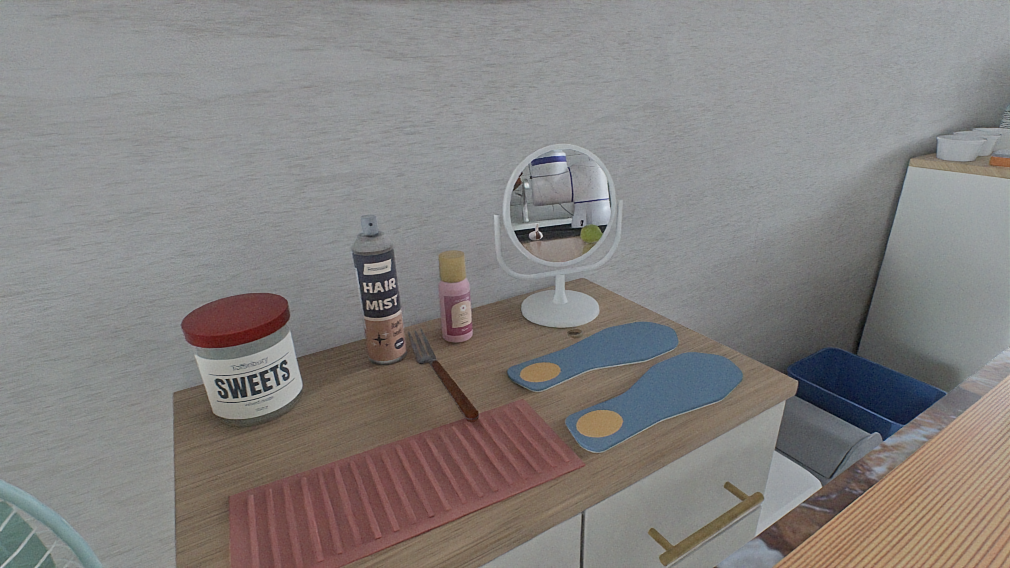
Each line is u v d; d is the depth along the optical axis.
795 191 1.182
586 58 0.778
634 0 0.787
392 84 0.645
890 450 0.432
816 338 1.485
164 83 0.527
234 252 0.615
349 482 0.468
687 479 0.539
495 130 0.740
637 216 0.944
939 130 1.460
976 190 1.287
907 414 1.332
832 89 1.127
